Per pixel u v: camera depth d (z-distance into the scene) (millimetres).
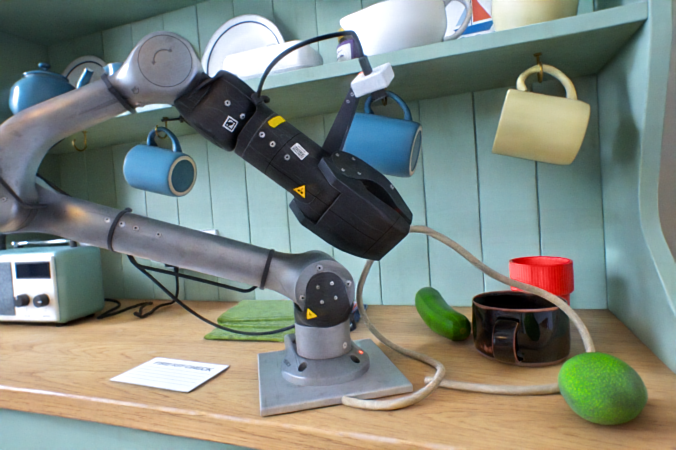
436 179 755
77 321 839
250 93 448
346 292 442
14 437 552
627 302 575
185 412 432
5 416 556
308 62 648
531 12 524
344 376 450
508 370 474
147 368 551
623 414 332
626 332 567
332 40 810
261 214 885
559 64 596
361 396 426
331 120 819
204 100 446
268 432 397
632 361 475
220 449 437
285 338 538
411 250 778
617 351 506
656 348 482
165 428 442
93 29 1002
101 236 436
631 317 562
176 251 448
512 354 452
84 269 836
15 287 811
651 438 334
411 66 557
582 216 677
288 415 408
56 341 711
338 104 749
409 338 605
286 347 532
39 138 427
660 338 469
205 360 573
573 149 492
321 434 378
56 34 1016
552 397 407
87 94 433
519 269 594
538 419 370
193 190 943
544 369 470
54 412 501
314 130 833
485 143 723
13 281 811
